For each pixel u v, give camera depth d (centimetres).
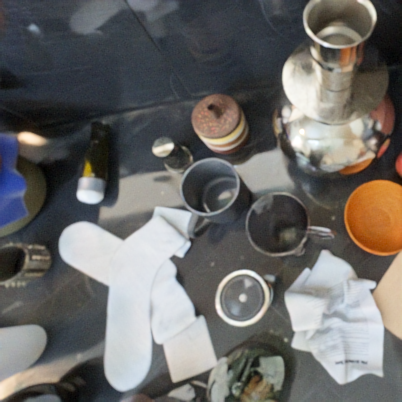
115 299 56.9
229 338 55.2
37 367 54.3
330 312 54.2
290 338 55.1
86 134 66.6
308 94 45.2
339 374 50.5
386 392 52.5
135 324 55.6
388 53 66.8
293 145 52.2
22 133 66.8
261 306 44.9
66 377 53.8
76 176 63.9
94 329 55.7
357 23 40.0
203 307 56.7
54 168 64.5
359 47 36.6
